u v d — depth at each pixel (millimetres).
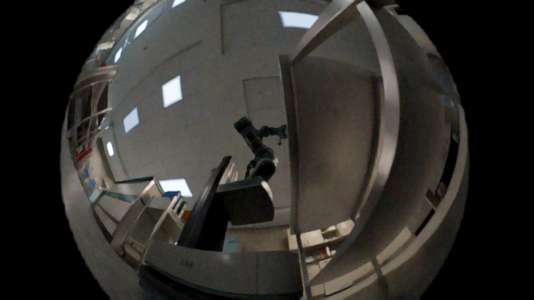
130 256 353
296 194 865
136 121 2043
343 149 724
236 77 1818
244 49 1671
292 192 855
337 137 689
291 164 763
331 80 539
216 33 1316
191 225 436
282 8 1087
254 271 172
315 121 651
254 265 184
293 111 629
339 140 698
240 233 3299
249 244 2940
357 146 714
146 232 743
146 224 790
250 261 194
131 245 356
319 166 773
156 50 1160
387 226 189
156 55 1242
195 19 980
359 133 673
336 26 106
